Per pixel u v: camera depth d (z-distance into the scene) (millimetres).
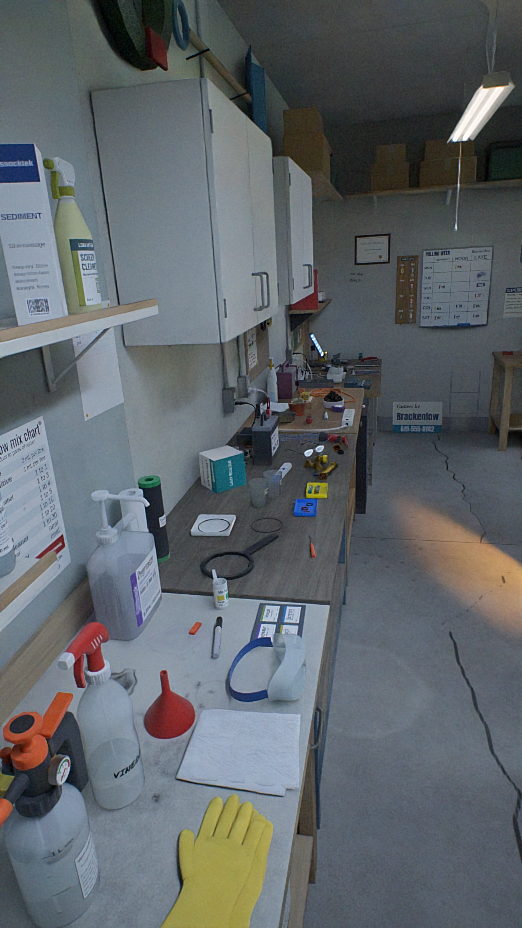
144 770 951
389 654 2508
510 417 5093
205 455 2081
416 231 4940
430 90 3902
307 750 985
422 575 3099
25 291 891
